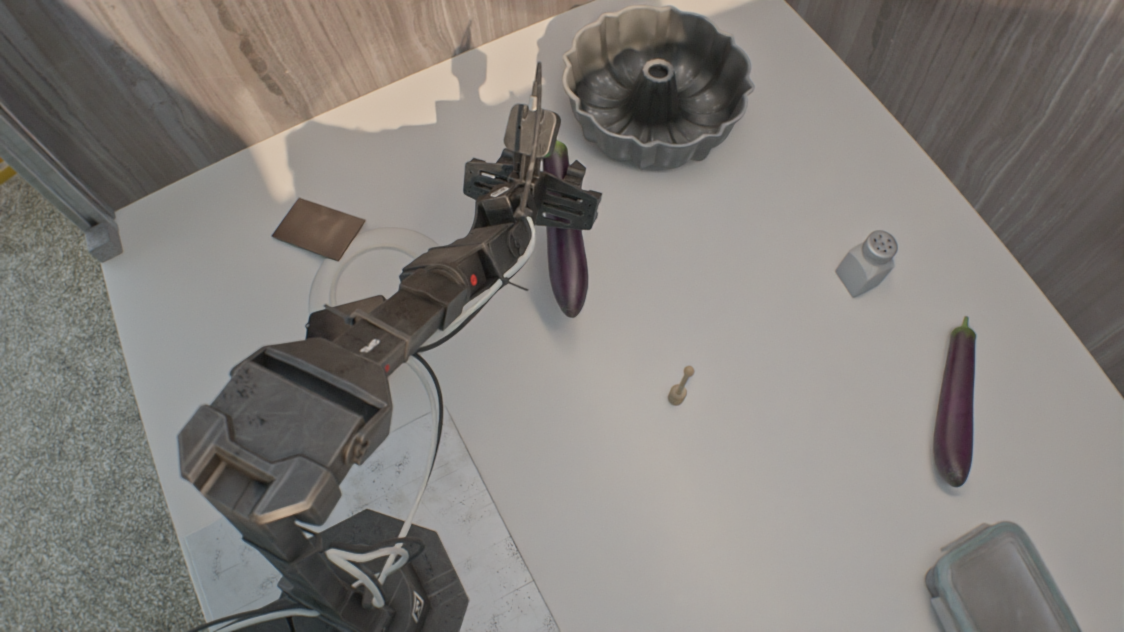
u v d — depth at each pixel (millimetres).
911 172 1003
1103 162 744
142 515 1646
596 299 930
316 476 400
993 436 840
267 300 940
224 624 762
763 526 807
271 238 979
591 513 818
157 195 1015
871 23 993
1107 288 812
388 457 840
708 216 978
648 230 970
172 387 891
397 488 825
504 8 1074
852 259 885
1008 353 885
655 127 1012
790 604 770
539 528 813
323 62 988
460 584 771
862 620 759
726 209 982
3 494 1666
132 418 1748
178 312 935
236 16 854
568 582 787
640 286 936
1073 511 797
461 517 810
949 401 825
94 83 820
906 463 831
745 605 771
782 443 846
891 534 797
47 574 1584
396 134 1047
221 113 967
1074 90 738
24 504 1655
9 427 1740
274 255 968
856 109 1052
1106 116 714
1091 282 832
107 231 950
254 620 622
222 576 785
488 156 1026
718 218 976
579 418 865
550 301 930
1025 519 797
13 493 1667
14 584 1572
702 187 997
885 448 840
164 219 997
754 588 779
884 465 831
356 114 1065
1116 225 762
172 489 836
